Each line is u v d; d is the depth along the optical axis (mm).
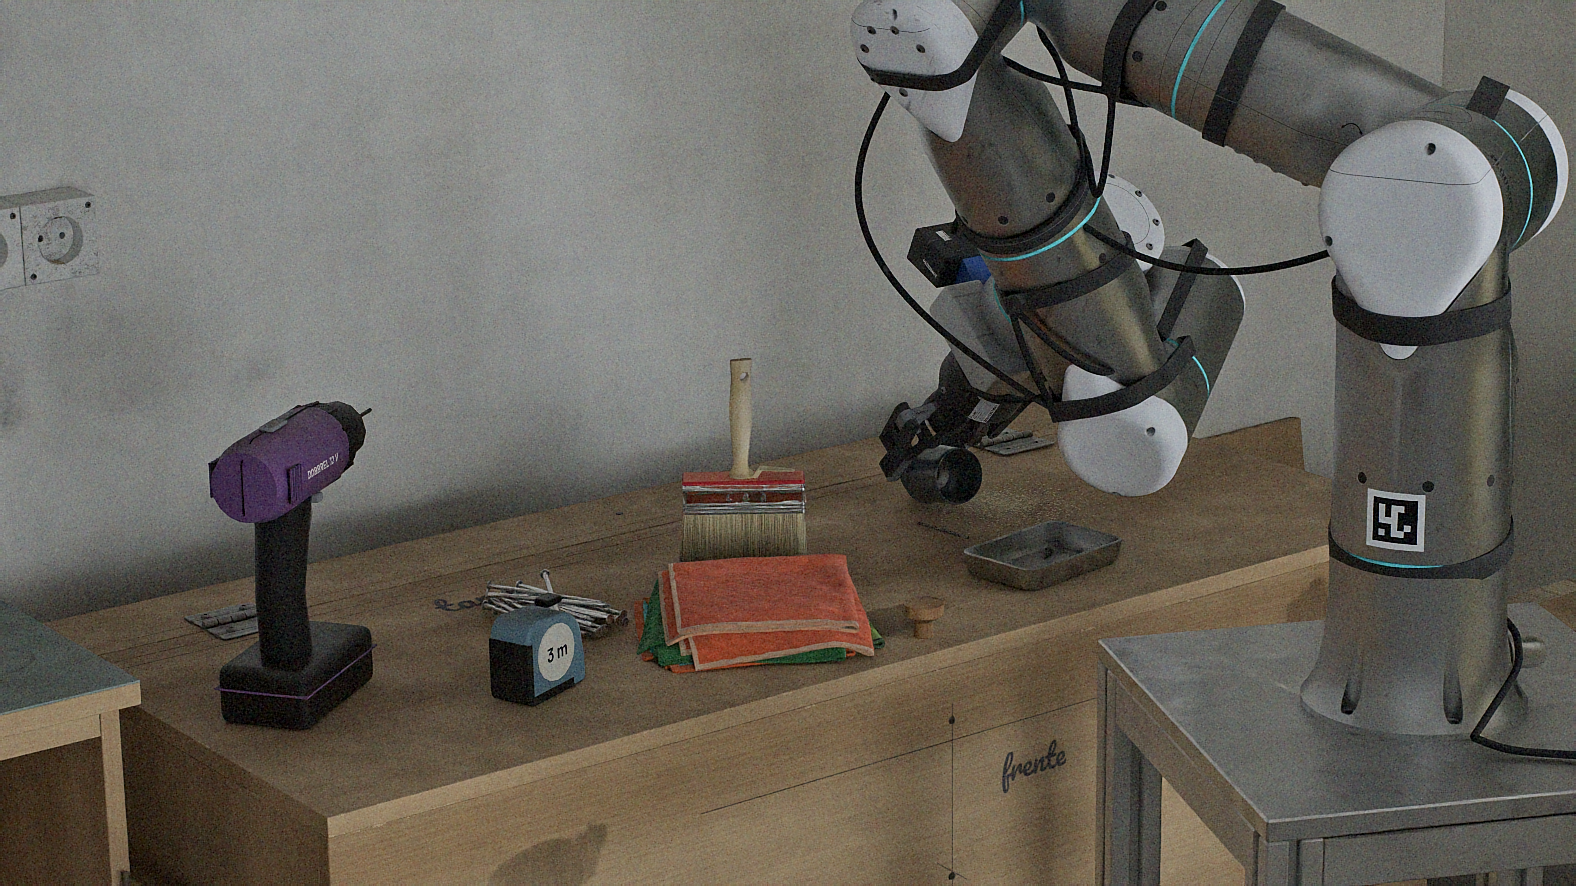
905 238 3393
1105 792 2615
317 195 2980
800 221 3309
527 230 3120
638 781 2494
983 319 2833
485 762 2431
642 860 2512
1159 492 3039
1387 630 2384
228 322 2954
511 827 2433
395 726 2502
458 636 2691
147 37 2850
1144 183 3574
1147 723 2495
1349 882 2274
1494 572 2384
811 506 3012
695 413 3281
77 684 2362
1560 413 3767
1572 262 3716
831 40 3285
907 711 2639
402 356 3068
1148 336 2661
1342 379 2377
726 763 2541
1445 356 2323
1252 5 2443
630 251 3195
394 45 2995
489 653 2542
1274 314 3733
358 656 2562
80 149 2835
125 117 2854
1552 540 3809
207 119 2900
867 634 2639
